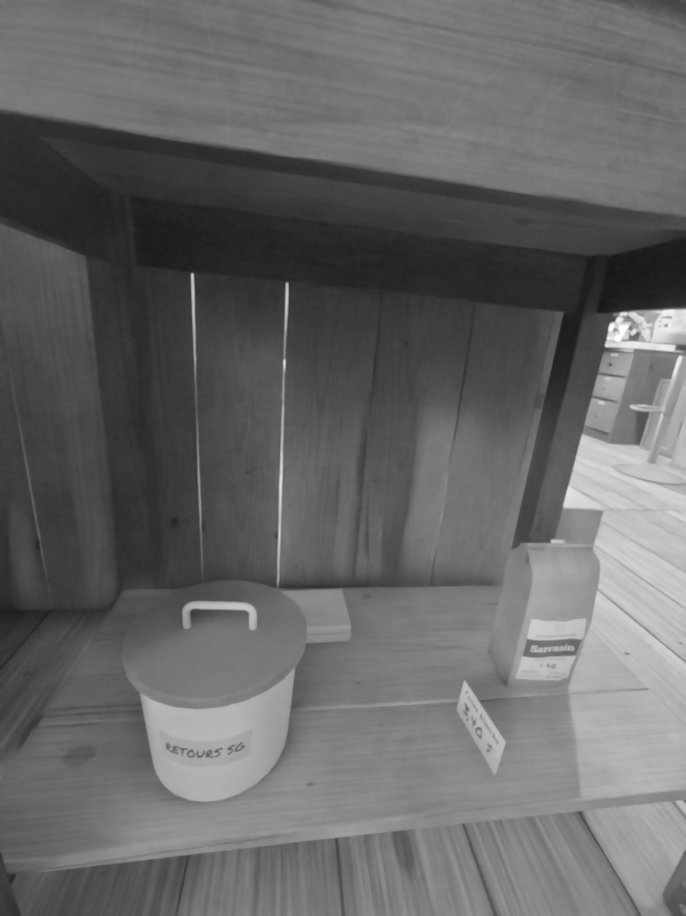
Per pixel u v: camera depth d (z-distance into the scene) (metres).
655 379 3.269
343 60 0.178
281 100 0.179
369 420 0.866
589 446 3.245
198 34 0.169
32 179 0.404
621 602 1.187
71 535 0.854
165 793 0.431
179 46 0.169
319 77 0.179
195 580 0.927
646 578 1.329
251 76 0.175
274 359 0.798
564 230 0.571
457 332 0.831
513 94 0.191
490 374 0.868
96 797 0.423
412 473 0.917
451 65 0.184
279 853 0.551
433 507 0.952
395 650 0.660
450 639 0.694
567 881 0.548
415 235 0.653
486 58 0.185
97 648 0.612
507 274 0.692
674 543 1.610
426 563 0.999
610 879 0.555
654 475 2.468
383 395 0.851
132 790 0.432
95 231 0.535
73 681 0.554
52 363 0.746
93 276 0.593
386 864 0.549
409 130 0.190
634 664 0.949
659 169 0.210
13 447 0.783
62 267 0.701
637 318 3.242
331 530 0.934
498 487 0.959
